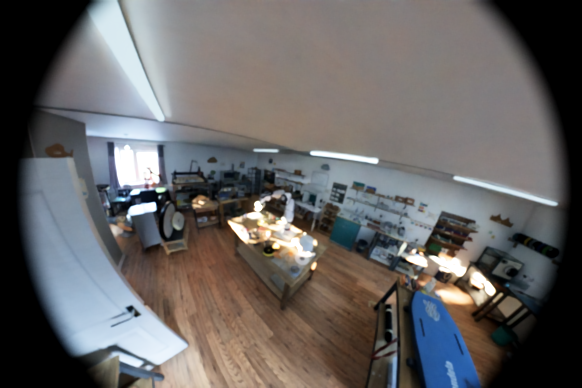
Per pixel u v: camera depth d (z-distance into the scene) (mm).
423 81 212
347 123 714
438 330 447
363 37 163
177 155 3257
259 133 1458
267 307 1290
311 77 350
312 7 123
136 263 1187
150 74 265
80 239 185
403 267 2086
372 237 2867
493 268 845
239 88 454
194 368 492
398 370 360
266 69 328
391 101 361
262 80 394
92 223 229
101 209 867
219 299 1234
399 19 102
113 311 257
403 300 837
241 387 465
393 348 677
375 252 2472
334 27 157
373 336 942
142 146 2346
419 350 372
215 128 1290
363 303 1416
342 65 265
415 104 319
